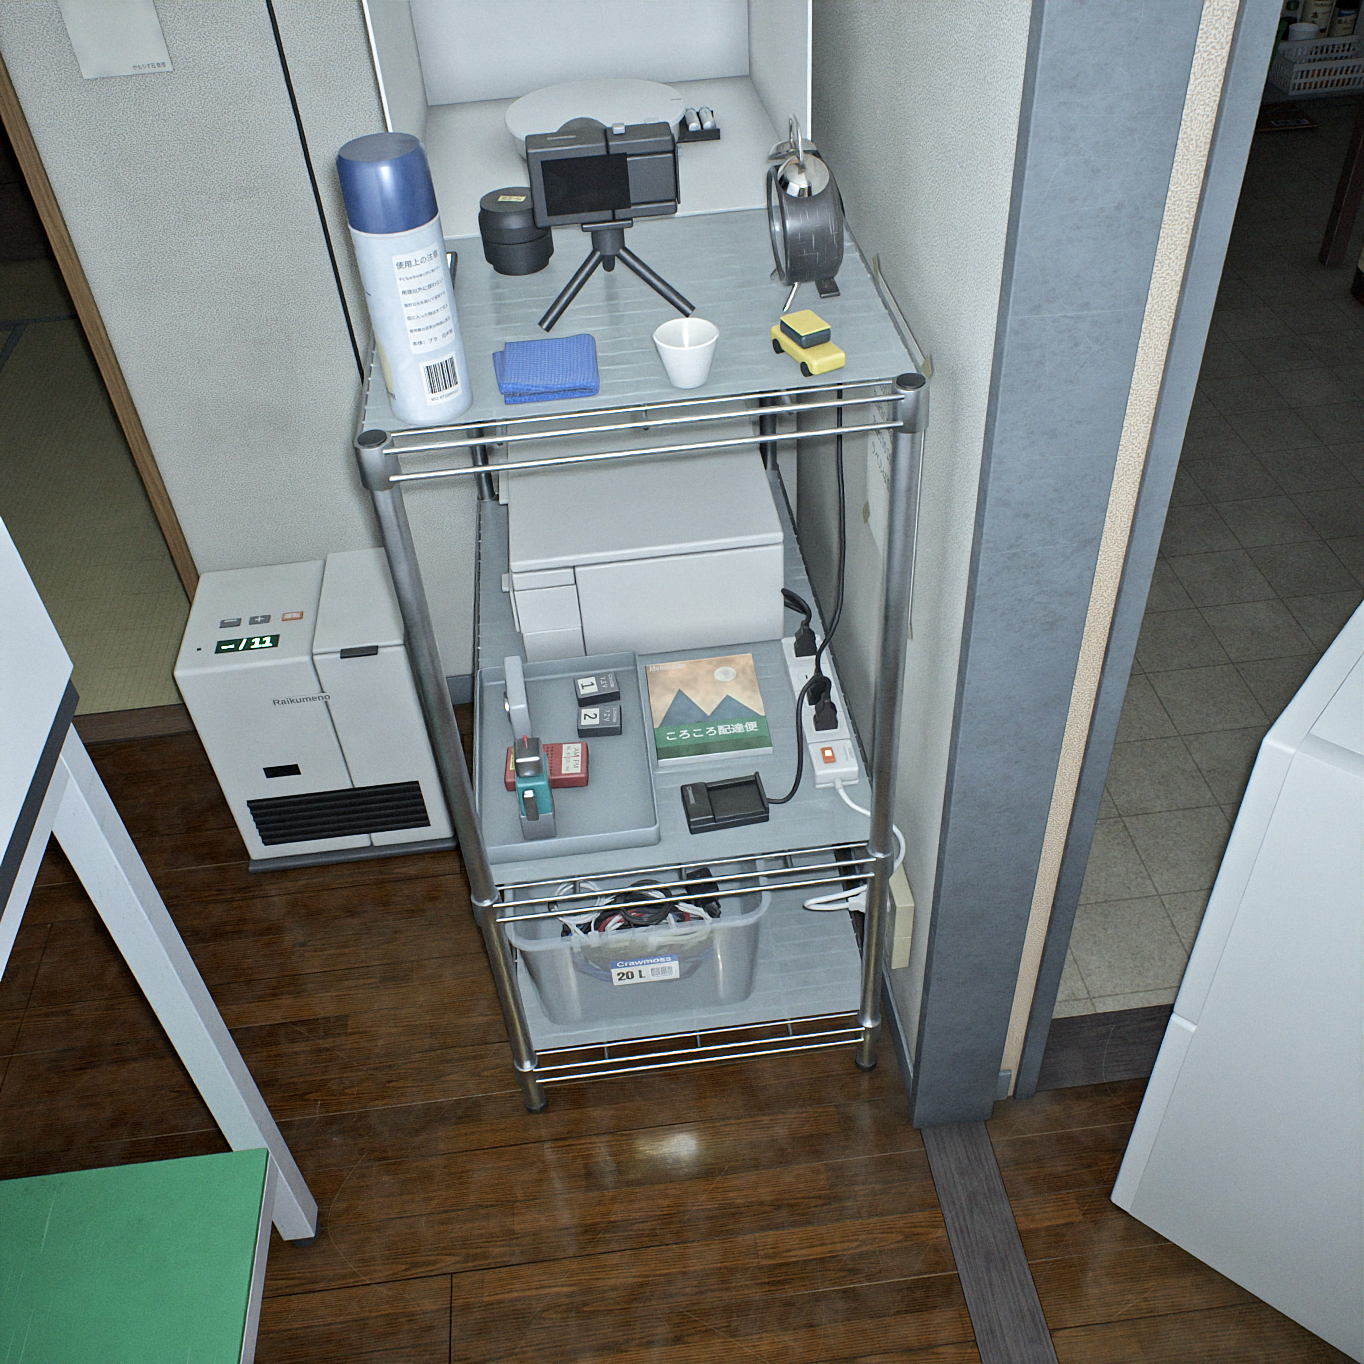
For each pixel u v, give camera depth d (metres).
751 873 1.405
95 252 1.691
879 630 1.523
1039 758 1.203
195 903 1.964
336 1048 1.763
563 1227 1.561
